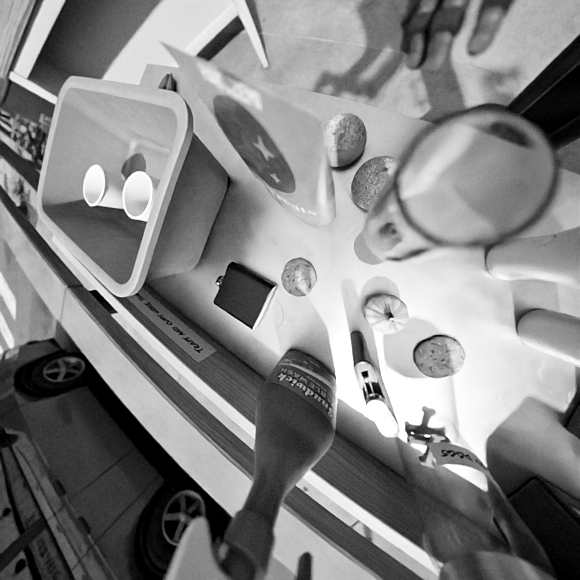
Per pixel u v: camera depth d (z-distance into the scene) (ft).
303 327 0.999
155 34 3.232
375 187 0.746
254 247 1.071
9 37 2.062
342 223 0.906
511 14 2.464
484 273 0.727
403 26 0.347
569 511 0.552
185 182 0.793
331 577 0.701
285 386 0.699
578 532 0.515
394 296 0.764
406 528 0.637
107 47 3.107
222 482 0.868
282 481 0.433
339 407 0.956
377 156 0.837
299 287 0.961
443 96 2.874
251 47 3.969
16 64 2.307
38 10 2.004
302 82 3.638
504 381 0.715
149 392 1.008
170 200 0.770
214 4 3.155
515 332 0.698
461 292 0.758
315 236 0.952
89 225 1.192
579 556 0.495
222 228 1.137
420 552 0.586
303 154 0.367
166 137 1.022
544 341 0.581
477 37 0.249
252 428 0.796
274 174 0.548
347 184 0.888
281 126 0.333
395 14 3.001
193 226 0.976
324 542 0.702
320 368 0.916
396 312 0.729
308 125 0.290
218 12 3.286
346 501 0.672
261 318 1.080
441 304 0.785
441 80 2.864
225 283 1.062
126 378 1.077
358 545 0.718
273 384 0.705
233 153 1.086
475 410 0.754
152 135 1.111
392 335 0.857
